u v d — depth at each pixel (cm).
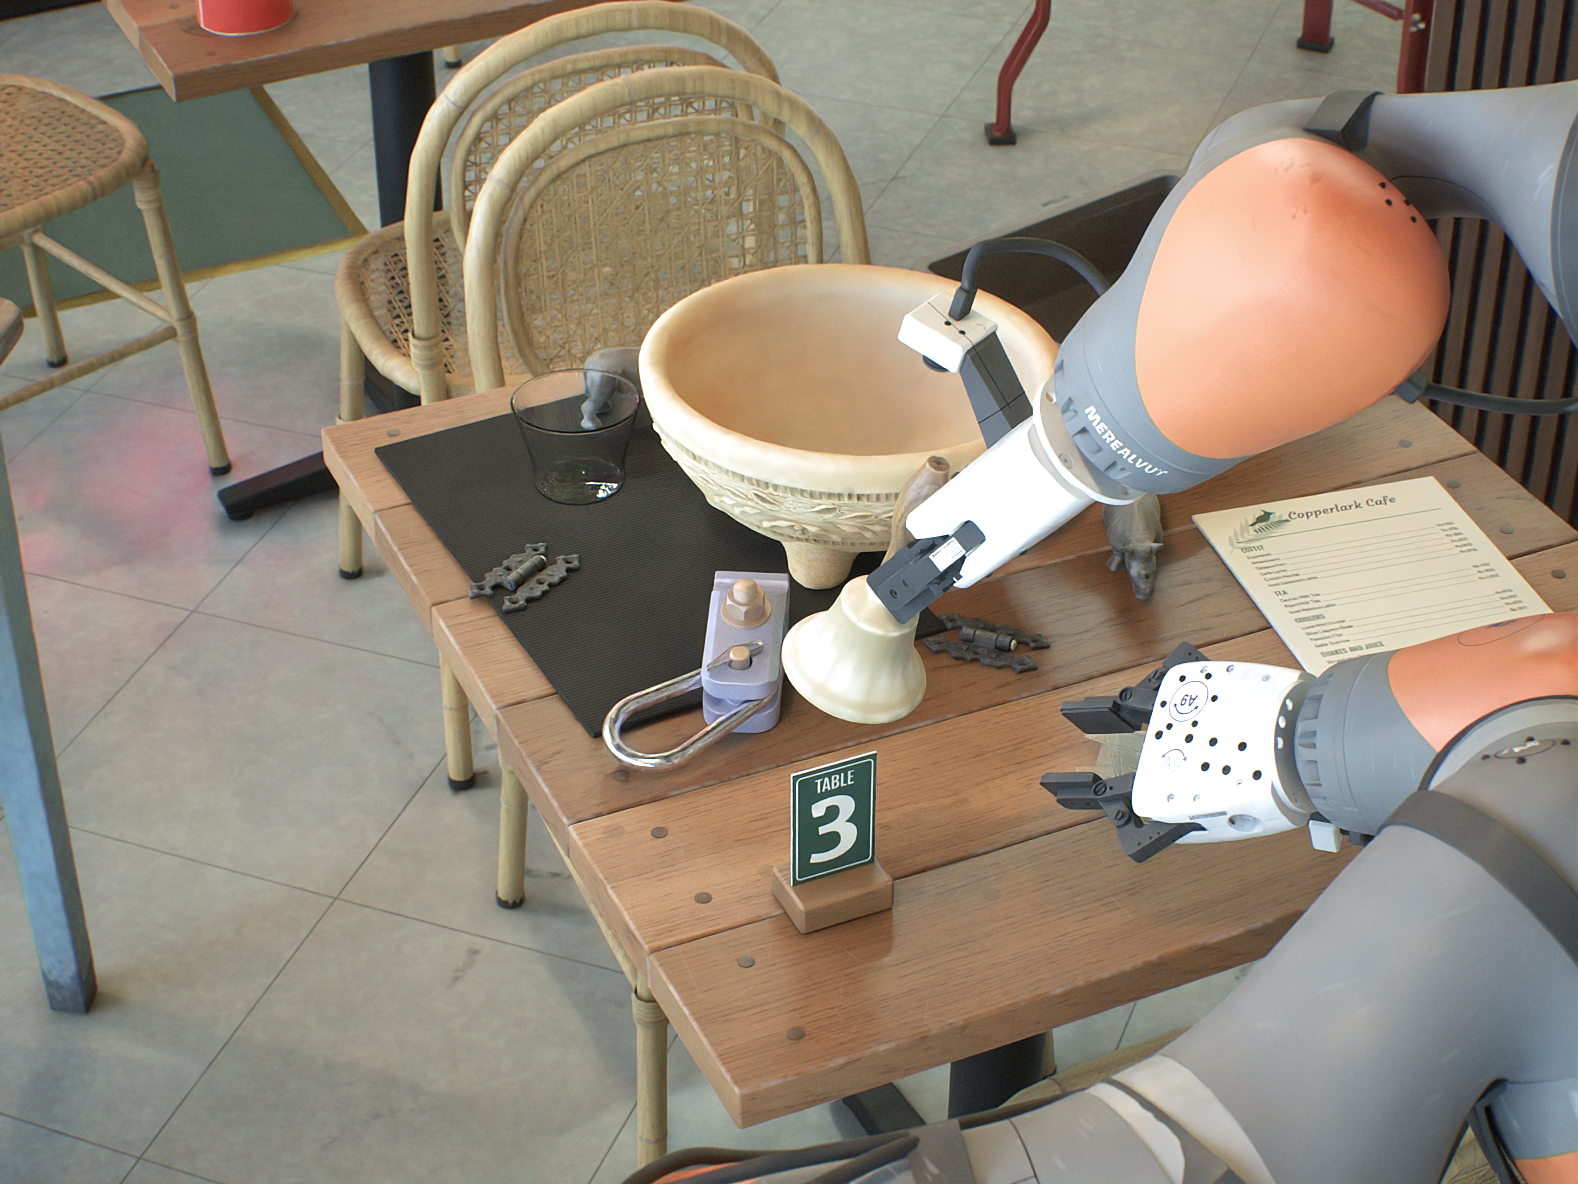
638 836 177.8
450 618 197.0
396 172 327.1
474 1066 267.1
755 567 201.7
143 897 286.3
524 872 290.6
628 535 205.0
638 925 170.9
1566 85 121.9
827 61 457.7
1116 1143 102.6
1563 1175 108.4
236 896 286.8
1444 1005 103.6
